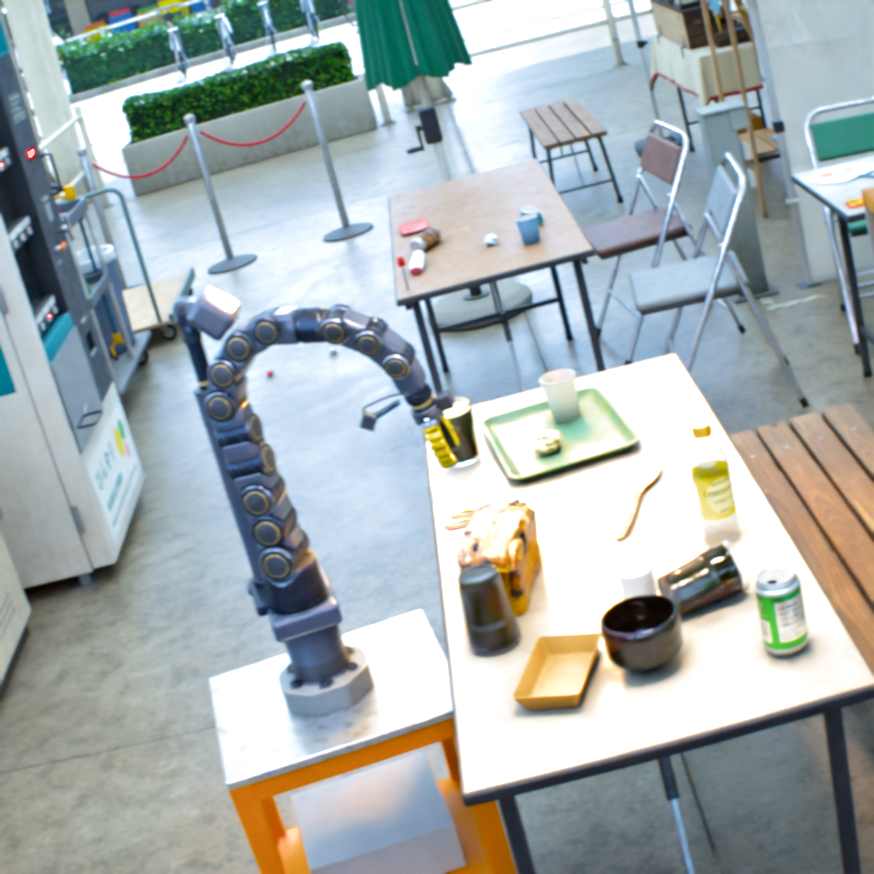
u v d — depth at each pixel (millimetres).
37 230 4873
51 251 4921
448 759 2886
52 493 4700
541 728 2114
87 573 4854
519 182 5435
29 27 12034
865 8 5336
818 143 5039
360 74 12139
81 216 6376
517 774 2022
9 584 4476
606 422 3097
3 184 5060
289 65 11855
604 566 2523
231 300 2496
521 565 2410
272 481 2463
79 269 6163
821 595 2236
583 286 4515
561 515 2753
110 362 6308
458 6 11684
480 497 2925
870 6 5337
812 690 2009
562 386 3116
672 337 5051
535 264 4369
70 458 4663
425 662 2627
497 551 2404
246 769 2442
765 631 2103
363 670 2569
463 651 2382
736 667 2120
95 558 4780
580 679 2205
